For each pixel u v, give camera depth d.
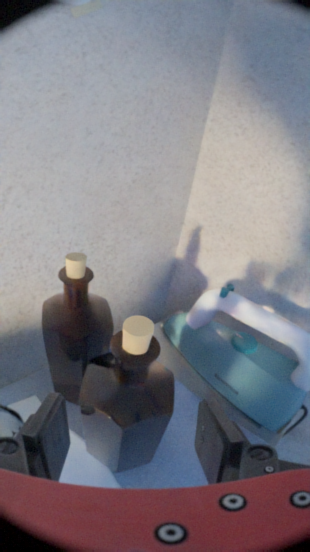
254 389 0.327
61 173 0.278
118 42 0.223
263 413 0.316
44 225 0.295
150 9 0.213
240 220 0.440
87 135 0.277
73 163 0.284
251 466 0.063
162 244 0.500
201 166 0.457
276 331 0.320
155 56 0.271
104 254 0.399
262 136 0.367
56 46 0.178
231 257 0.472
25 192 0.254
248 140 0.384
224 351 0.366
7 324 0.309
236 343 0.363
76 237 0.343
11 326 0.316
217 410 0.099
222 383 0.361
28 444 0.065
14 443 0.063
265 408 0.313
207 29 0.292
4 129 0.197
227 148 0.413
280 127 0.343
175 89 0.331
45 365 0.400
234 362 0.353
